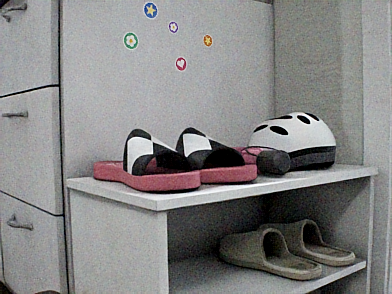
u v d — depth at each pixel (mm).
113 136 926
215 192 673
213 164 846
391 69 951
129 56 940
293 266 906
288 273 880
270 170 818
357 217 995
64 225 908
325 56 1094
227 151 823
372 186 971
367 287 984
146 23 962
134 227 668
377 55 967
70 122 865
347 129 1058
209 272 934
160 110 995
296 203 1134
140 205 639
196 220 1073
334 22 1066
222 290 830
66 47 852
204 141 799
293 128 925
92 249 789
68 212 870
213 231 1108
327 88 1096
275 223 1118
